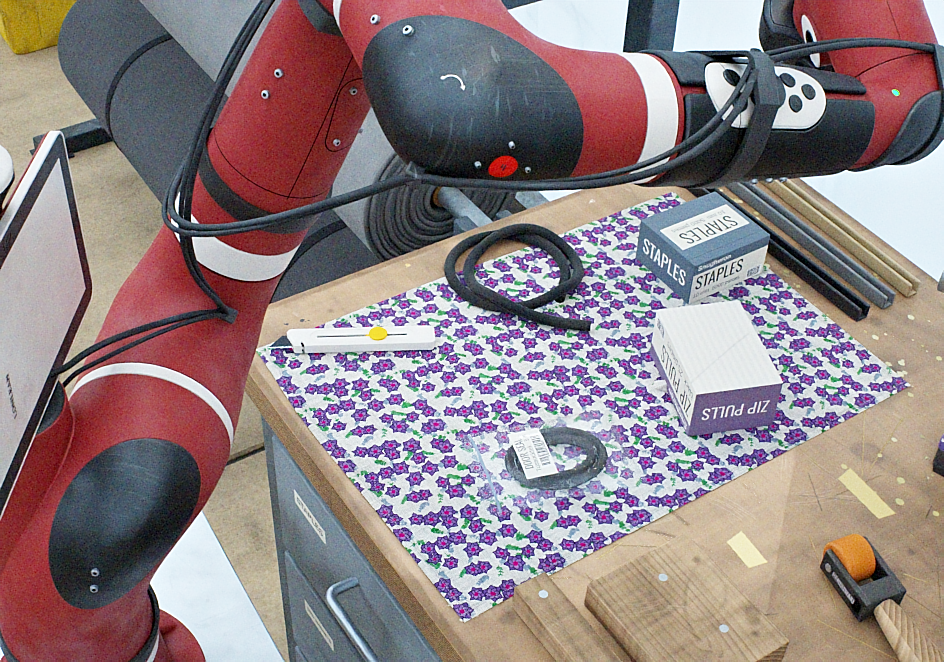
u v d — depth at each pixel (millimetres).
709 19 2262
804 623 1132
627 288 1462
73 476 972
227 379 1061
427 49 790
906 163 1027
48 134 942
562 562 1176
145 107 2592
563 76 810
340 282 1459
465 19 799
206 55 2134
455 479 1246
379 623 1331
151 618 1150
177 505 984
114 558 971
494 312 1425
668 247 1436
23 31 3497
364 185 1790
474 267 1482
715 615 1101
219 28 2082
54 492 979
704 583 1126
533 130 795
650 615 1100
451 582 1156
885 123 955
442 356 1372
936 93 984
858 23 1010
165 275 1071
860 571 1140
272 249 1043
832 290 1446
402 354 1372
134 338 1040
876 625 1131
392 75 801
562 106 802
